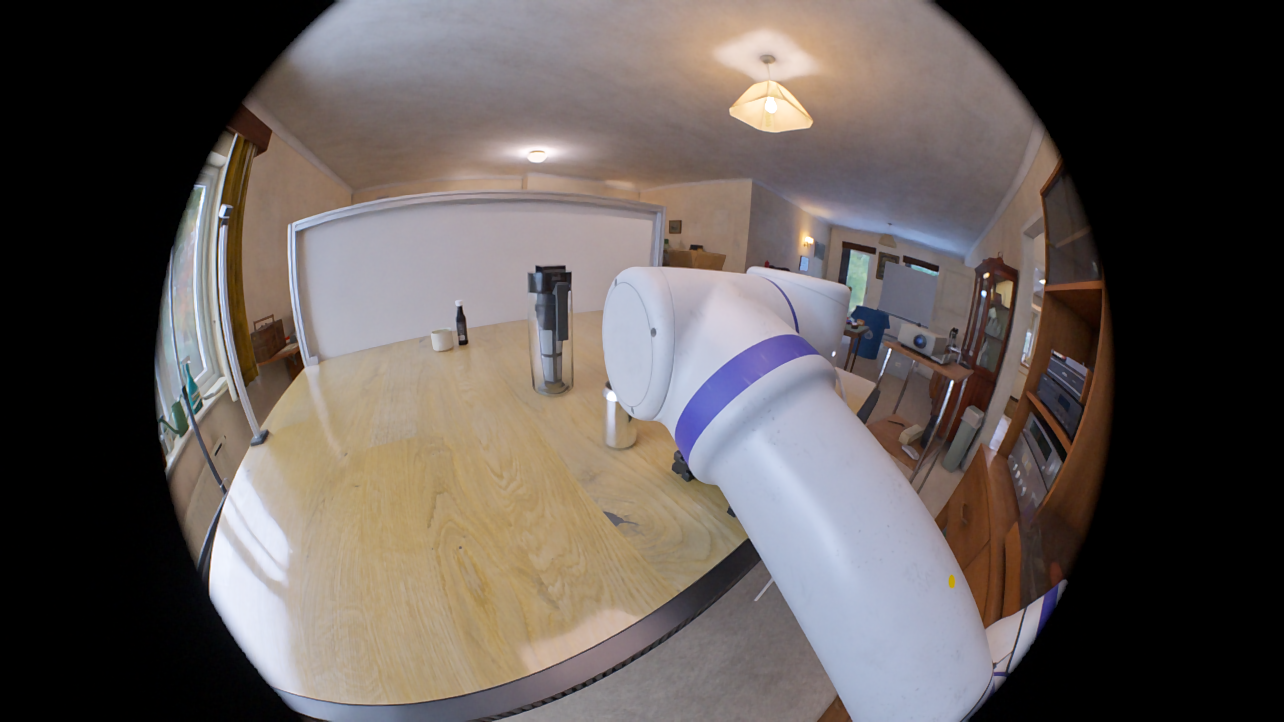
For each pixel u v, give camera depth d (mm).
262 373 869
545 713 455
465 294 1144
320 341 765
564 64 1191
